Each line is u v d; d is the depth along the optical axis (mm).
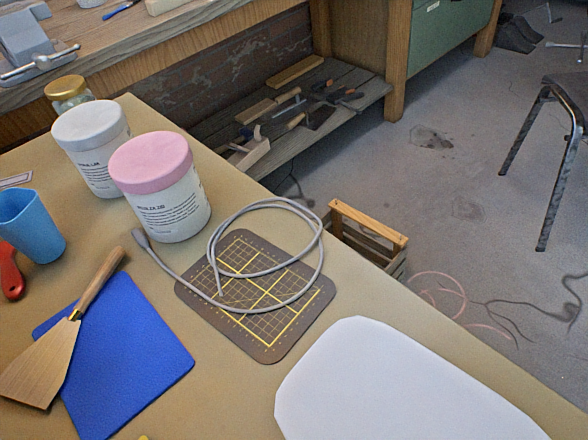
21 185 713
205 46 1169
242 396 417
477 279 1416
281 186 1870
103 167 610
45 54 821
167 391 430
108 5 1133
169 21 1006
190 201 543
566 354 1207
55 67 887
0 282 565
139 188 491
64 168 731
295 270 513
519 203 1623
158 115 813
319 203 1766
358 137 2042
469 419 302
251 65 2040
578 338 1234
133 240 588
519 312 1314
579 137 1197
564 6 2714
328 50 2197
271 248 542
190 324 482
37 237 537
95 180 627
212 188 642
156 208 521
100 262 567
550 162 1755
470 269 1447
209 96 1964
